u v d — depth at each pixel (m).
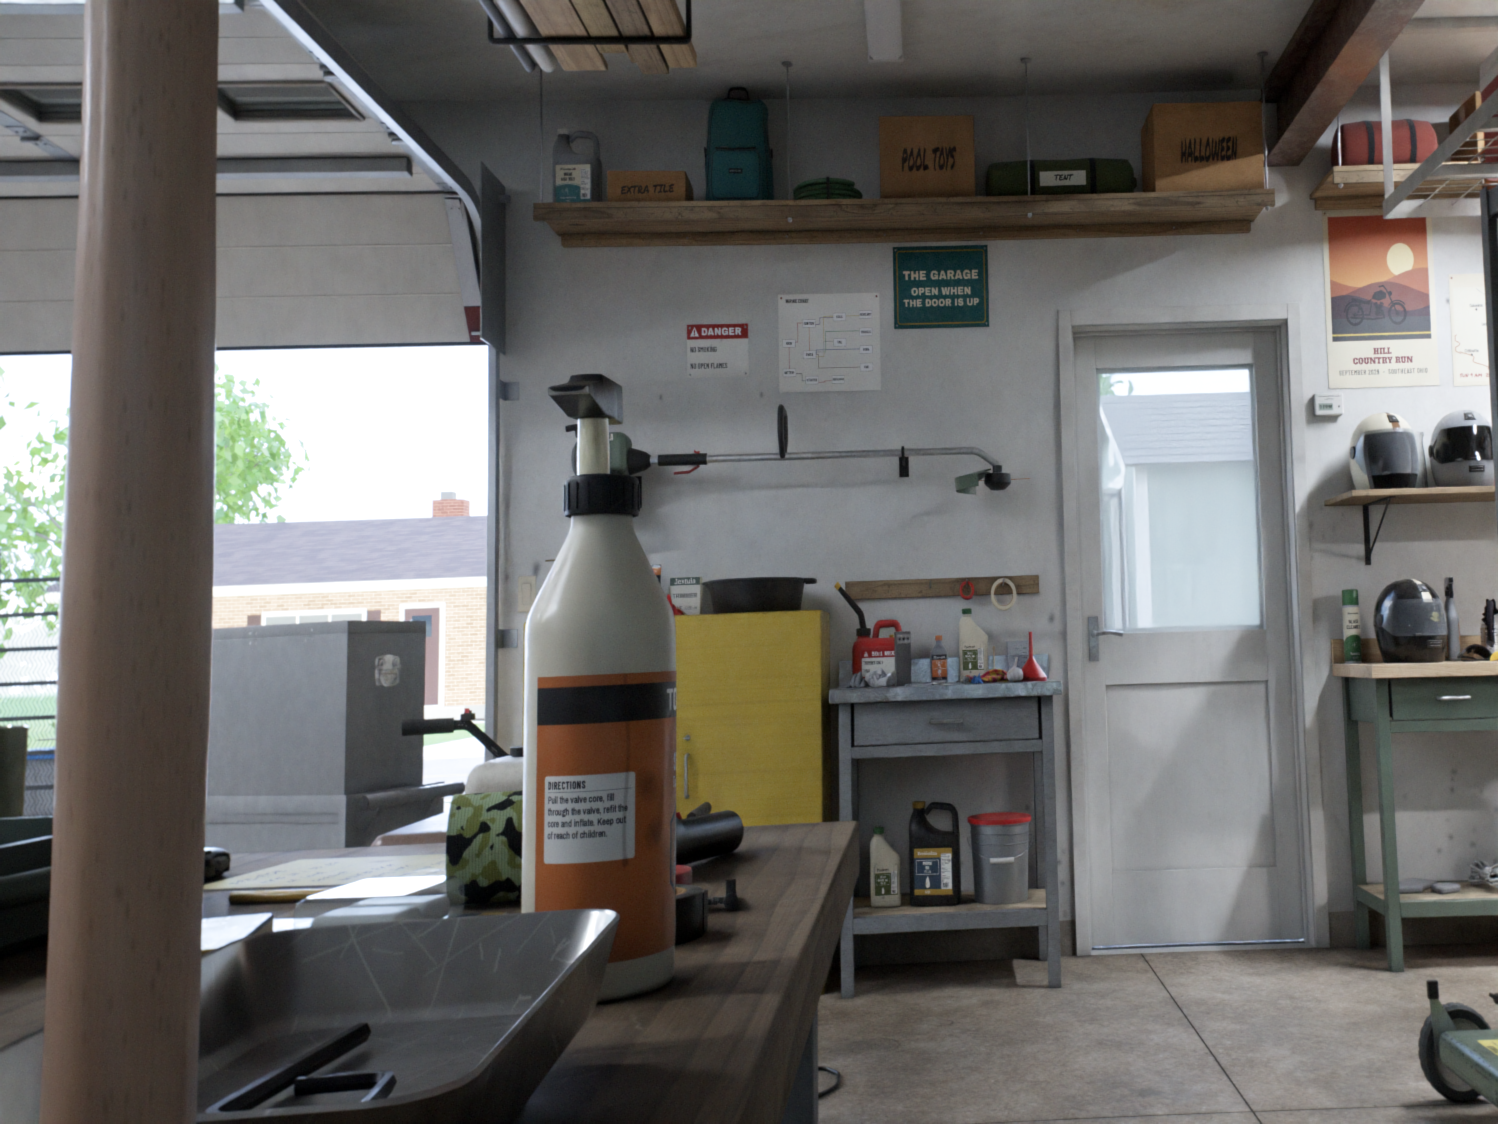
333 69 4.158
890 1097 3.886
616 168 5.749
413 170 5.134
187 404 0.256
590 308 5.696
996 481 5.474
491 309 5.499
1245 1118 3.627
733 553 5.635
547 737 0.624
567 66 4.510
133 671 0.246
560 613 0.629
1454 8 5.231
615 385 1.218
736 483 5.659
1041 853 5.520
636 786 0.628
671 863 0.646
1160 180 5.514
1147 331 5.863
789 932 0.753
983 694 5.072
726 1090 0.484
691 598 5.509
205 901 0.960
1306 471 5.748
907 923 5.041
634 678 0.631
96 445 0.249
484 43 5.231
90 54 0.258
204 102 0.265
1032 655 5.245
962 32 5.238
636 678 0.632
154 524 0.250
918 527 5.674
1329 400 5.756
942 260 5.770
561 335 5.682
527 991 0.541
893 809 5.574
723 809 5.098
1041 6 5.054
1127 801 5.736
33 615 8.239
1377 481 5.694
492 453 5.523
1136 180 5.638
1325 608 5.714
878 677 5.218
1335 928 5.607
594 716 0.622
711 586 5.315
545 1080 0.507
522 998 0.539
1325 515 5.747
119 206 0.253
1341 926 5.609
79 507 0.248
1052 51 5.431
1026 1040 4.391
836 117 5.806
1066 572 5.671
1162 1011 4.685
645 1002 0.614
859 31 5.202
